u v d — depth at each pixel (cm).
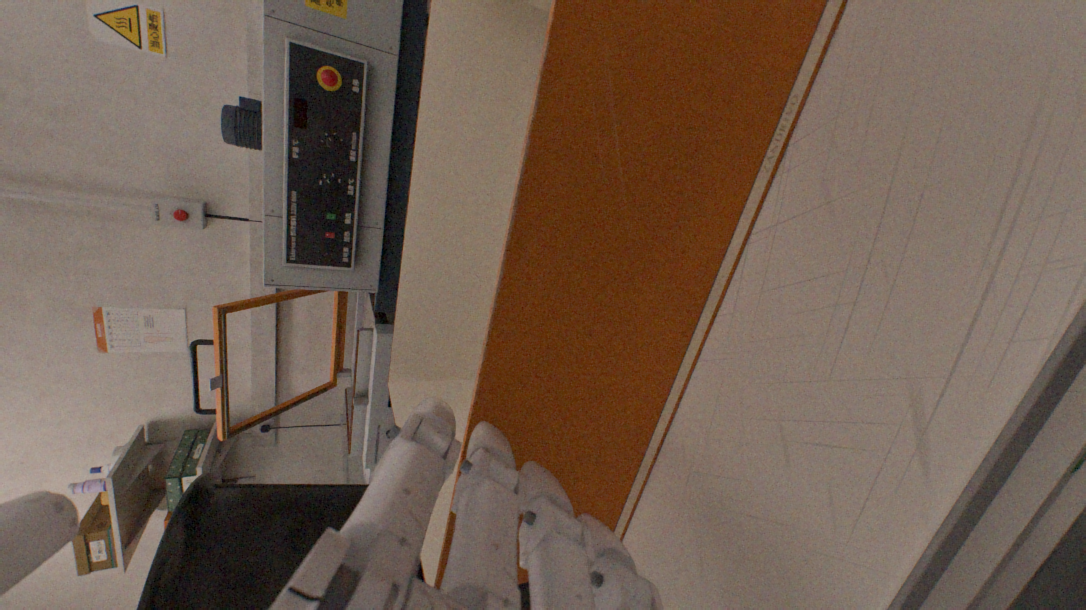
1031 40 12.1
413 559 6.4
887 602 14.6
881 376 15.0
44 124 146.5
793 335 17.8
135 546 189.0
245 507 32.8
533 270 15.6
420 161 31.4
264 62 111.0
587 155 14.5
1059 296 11.4
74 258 162.5
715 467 21.0
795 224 17.9
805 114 17.7
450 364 40.2
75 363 174.5
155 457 200.7
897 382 14.6
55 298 164.4
